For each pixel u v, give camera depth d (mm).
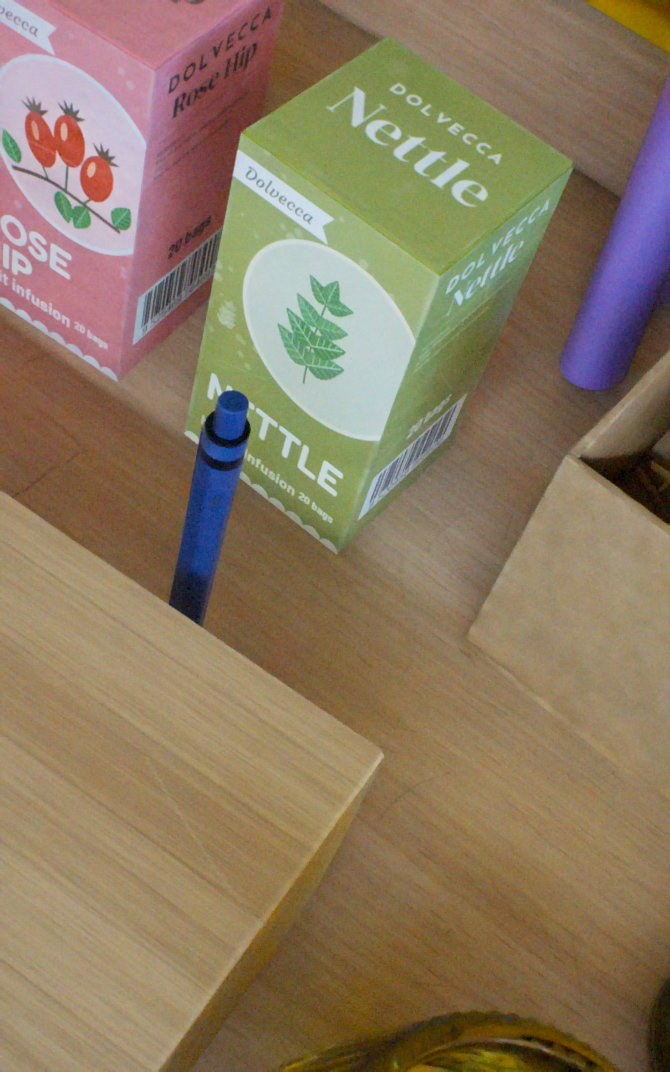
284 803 318
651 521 378
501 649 454
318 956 401
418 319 383
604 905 426
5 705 317
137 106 403
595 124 583
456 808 434
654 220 482
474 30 591
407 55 413
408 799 432
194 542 356
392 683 453
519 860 428
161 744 319
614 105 573
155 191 434
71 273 471
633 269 493
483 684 459
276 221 396
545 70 582
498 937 414
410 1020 396
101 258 457
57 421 482
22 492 464
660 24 562
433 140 395
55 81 415
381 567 476
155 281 474
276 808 317
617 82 565
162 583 456
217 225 491
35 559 339
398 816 428
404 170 386
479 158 395
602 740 448
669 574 385
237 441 325
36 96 424
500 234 388
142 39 395
